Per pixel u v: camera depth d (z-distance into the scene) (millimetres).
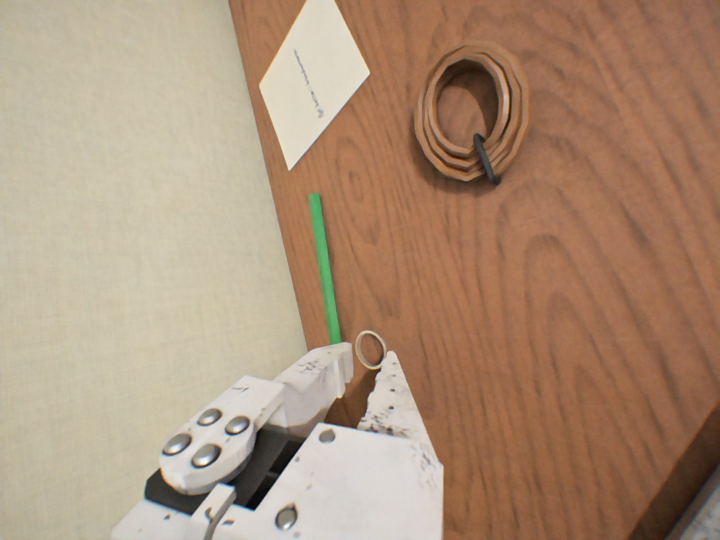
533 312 104
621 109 86
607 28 87
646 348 85
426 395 135
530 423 107
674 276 81
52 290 129
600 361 93
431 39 124
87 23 173
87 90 162
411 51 131
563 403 100
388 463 66
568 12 93
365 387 160
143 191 167
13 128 136
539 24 98
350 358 140
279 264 219
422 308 134
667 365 83
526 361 107
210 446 69
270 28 201
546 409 103
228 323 179
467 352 121
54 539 110
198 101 211
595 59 89
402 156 137
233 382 171
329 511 57
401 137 136
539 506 106
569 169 95
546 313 102
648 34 82
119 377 136
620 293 89
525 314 106
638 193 85
